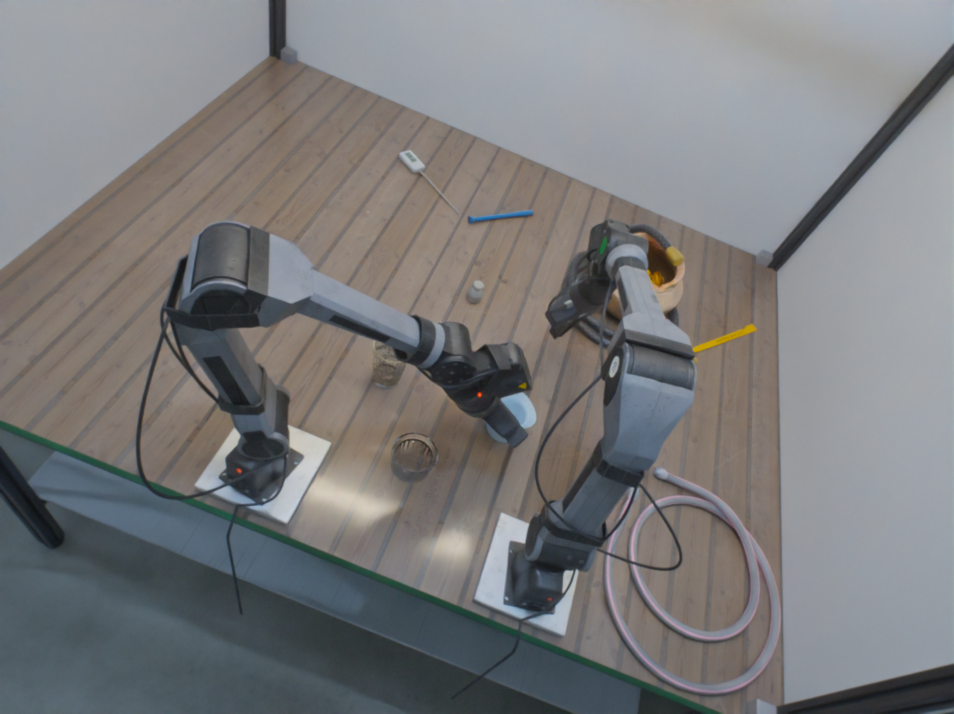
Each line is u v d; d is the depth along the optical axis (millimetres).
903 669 750
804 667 913
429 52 1449
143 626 1378
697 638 936
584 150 1516
